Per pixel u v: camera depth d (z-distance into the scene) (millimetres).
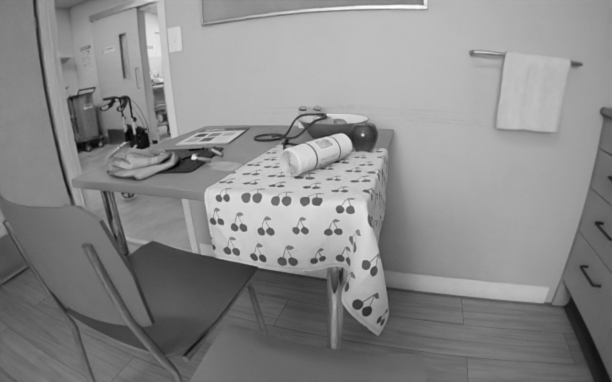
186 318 741
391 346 1201
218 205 683
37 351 1125
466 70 1082
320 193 643
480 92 1096
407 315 1353
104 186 789
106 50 4438
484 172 1207
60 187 1916
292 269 691
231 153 966
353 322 1338
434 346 1178
